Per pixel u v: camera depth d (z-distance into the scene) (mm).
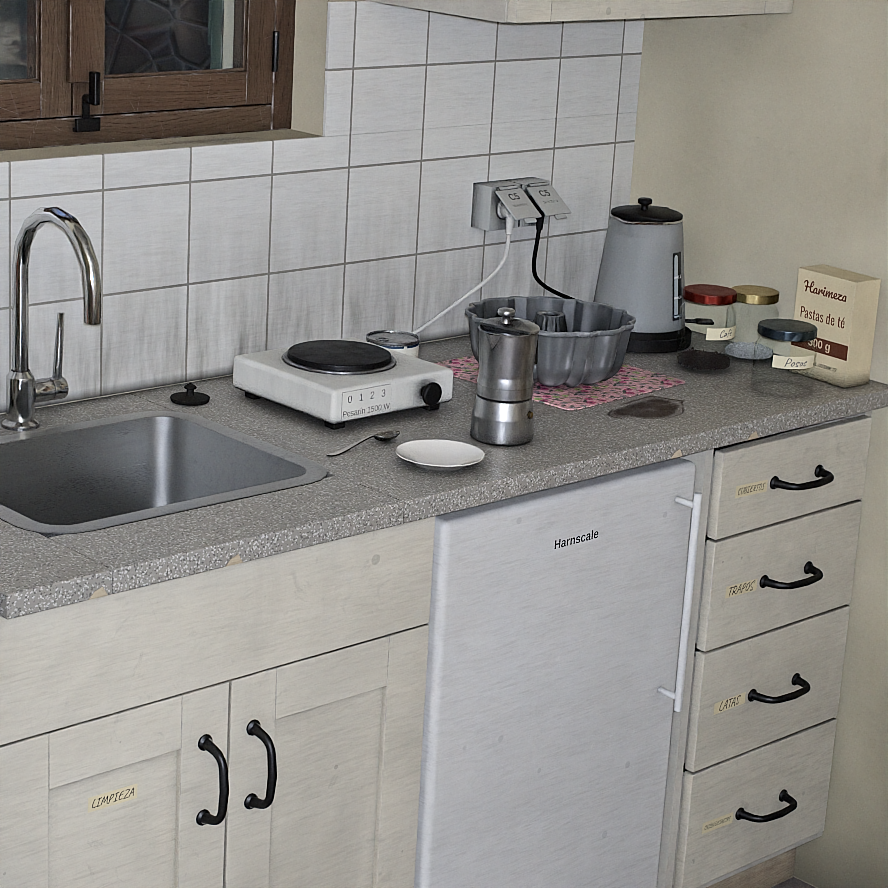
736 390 3347
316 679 2731
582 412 3175
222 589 2585
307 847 2807
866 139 3398
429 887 2996
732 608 3312
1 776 2427
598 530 3055
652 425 3130
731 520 3254
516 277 3632
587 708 3138
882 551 3500
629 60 3690
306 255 3303
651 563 3156
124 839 2587
